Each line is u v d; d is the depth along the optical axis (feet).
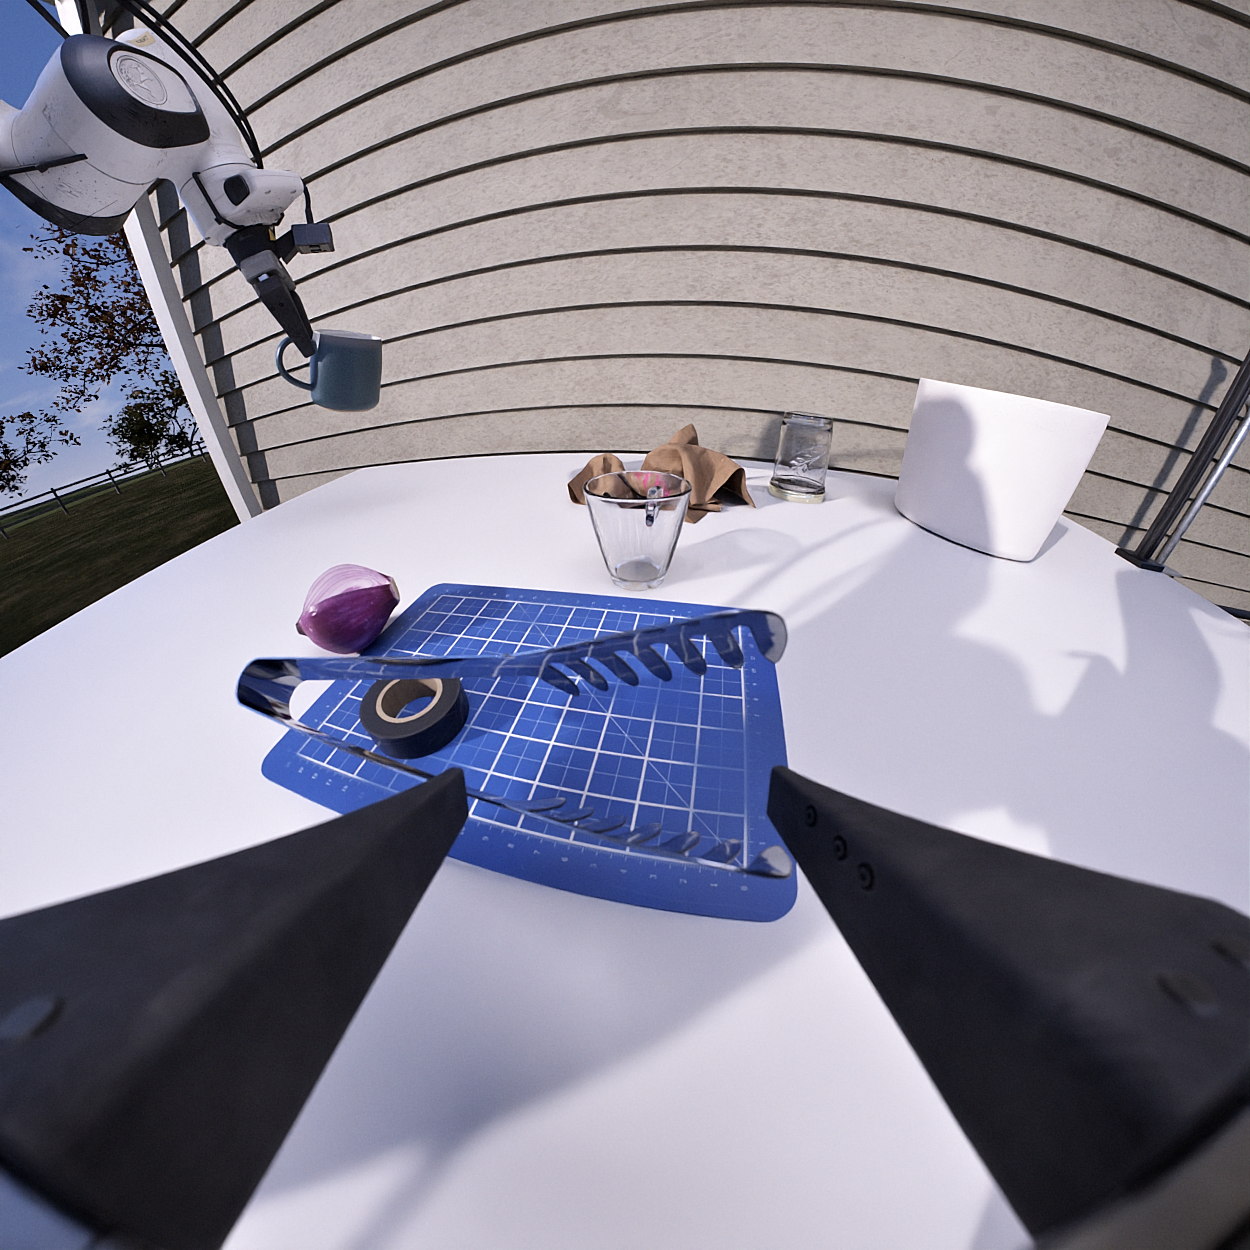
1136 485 1.981
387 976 0.350
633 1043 0.311
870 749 0.617
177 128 0.443
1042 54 0.791
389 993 0.334
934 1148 0.195
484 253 2.132
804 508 1.647
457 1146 0.223
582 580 1.119
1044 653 0.794
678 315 2.260
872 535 1.414
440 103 1.494
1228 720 0.524
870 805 0.213
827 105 1.276
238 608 1.074
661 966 0.378
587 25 1.185
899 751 0.607
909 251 1.660
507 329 2.482
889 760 0.594
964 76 0.983
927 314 1.853
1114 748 0.533
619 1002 0.346
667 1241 0.169
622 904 0.442
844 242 1.735
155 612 1.087
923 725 0.648
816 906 0.420
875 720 0.669
